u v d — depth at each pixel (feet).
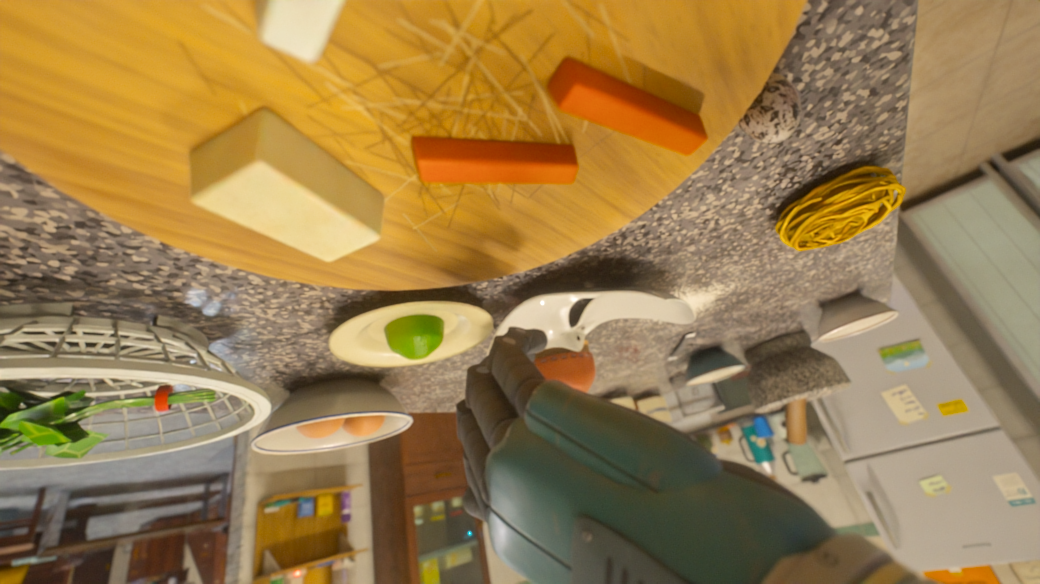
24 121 0.354
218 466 13.417
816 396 2.516
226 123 0.396
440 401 1.916
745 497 0.361
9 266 0.636
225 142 0.392
